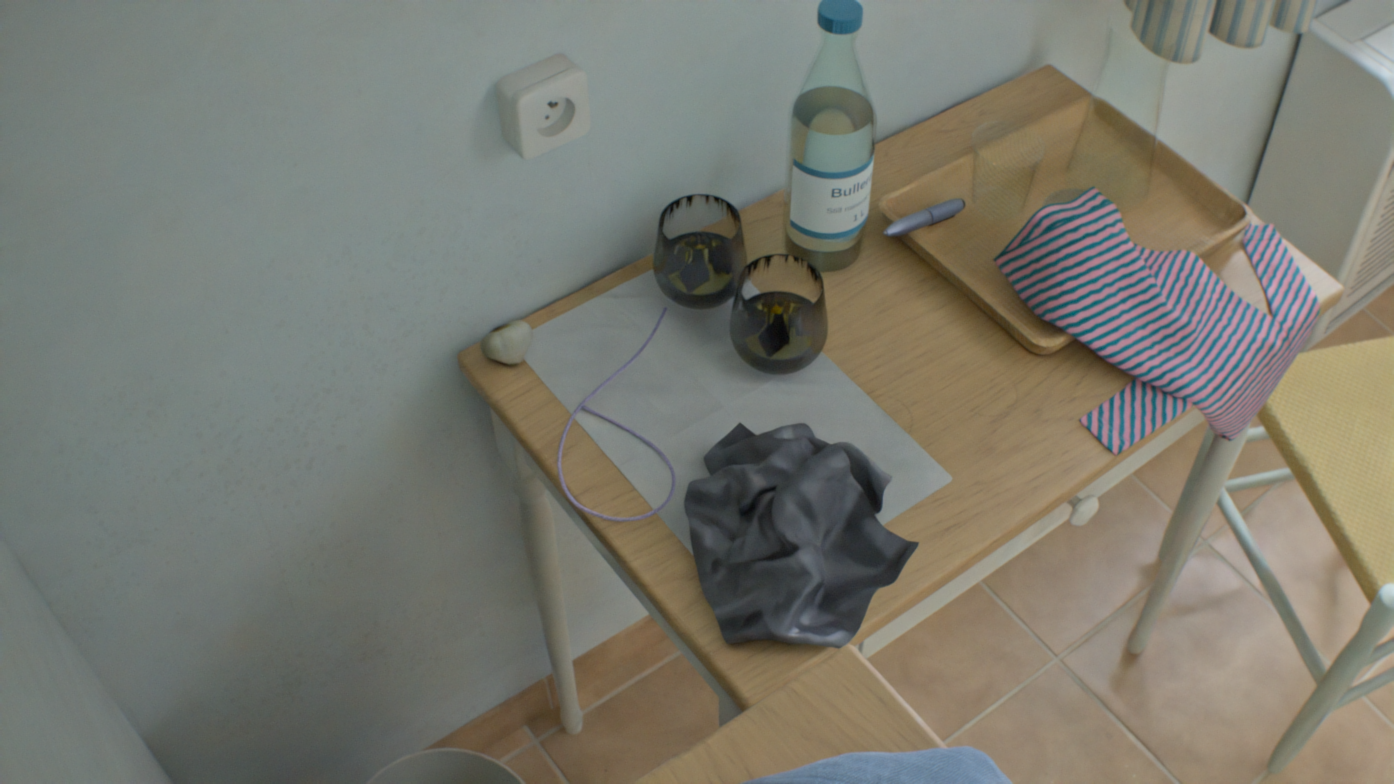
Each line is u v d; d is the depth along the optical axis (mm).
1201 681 1967
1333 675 1658
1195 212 1460
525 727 1924
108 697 1314
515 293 1351
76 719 975
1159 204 1466
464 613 1661
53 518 1146
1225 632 2018
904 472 1246
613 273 1398
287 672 1515
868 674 986
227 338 1153
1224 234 1405
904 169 1500
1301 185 2168
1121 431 1275
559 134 1194
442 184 1198
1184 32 1488
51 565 1178
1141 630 1951
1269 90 2098
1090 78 1740
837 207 1319
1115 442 1267
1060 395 1304
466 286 1302
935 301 1377
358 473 1377
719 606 1137
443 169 1187
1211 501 1695
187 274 1080
